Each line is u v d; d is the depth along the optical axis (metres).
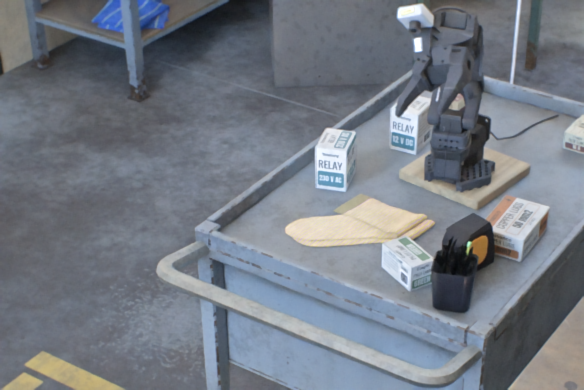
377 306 1.583
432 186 1.829
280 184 1.852
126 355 2.809
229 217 1.755
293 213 1.784
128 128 3.713
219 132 3.698
